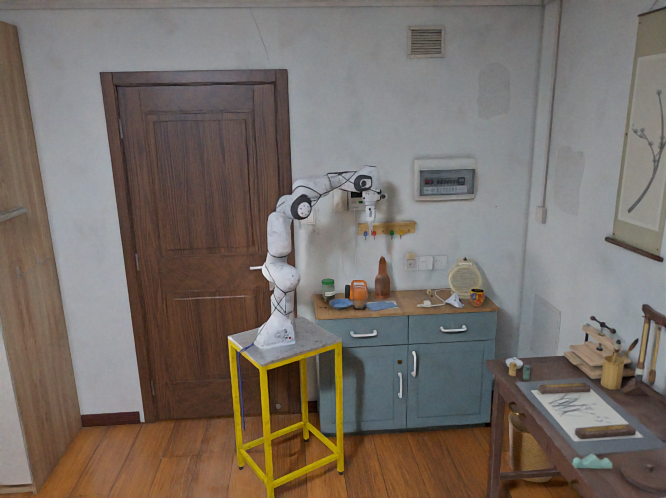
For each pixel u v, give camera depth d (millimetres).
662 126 1927
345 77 2785
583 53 2425
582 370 2172
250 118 2813
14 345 2458
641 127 2042
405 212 3003
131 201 2865
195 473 2739
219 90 2753
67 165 2790
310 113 2819
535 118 2922
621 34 2145
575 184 2538
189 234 2942
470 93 2858
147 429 3140
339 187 2650
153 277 2985
